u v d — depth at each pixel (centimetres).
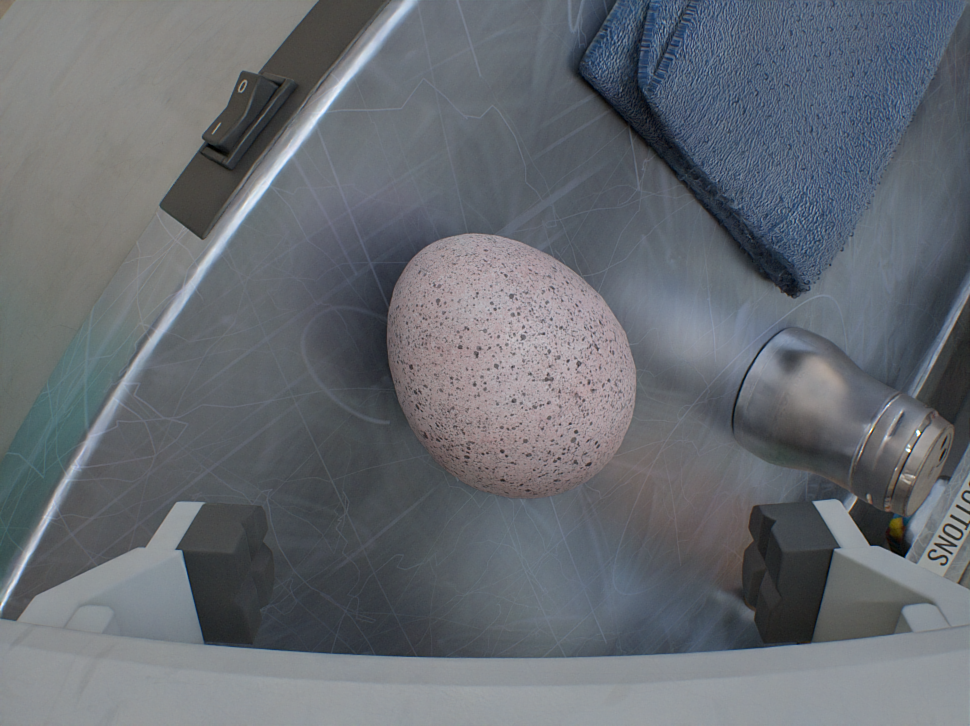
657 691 7.6
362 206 20.0
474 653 31.6
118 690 7.5
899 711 6.9
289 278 19.5
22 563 17.5
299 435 21.6
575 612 35.5
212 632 12.2
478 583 29.7
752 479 42.2
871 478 32.7
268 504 21.9
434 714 7.4
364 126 19.0
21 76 49.1
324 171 18.8
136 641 8.3
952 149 44.7
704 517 40.1
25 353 27.4
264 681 7.8
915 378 56.2
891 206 40.9
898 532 56.5
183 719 7.2
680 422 34.4
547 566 32.3
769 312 35.8
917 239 45.6
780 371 35.4
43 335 27.1
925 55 31.6
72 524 18.0
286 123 18.2
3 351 28.9
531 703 7.5
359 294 21.0
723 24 23.6
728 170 27.5
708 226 29.9
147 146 28.7
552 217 24.4
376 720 7.3
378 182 20.0
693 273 30.4
